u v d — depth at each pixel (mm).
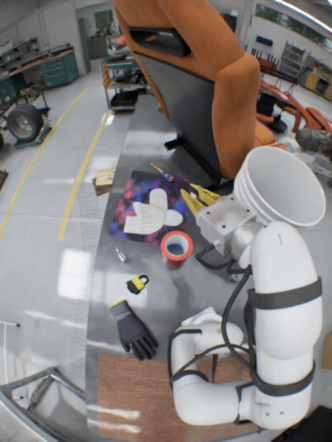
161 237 761
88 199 1746
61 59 2608
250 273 212
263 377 142
